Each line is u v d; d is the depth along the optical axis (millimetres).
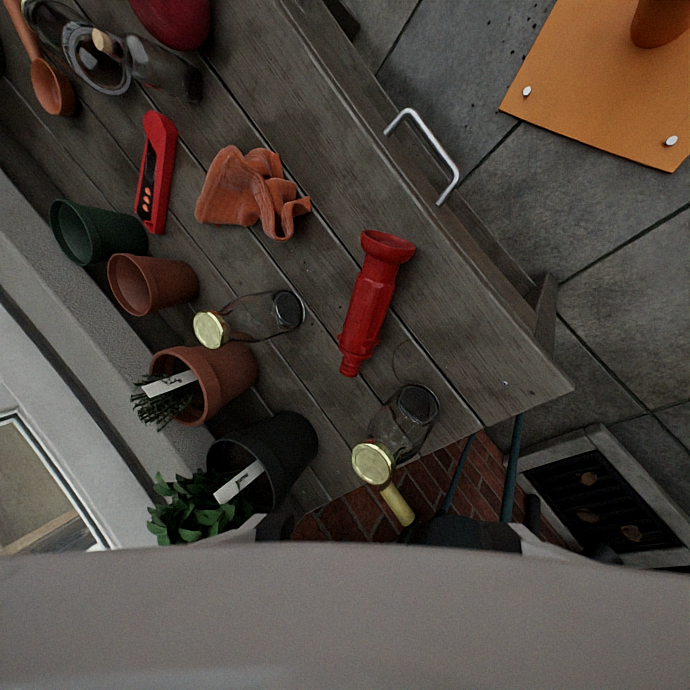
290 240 457
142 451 553
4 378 532
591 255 1012
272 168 427
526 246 1076
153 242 594
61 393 560
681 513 1060
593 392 1108
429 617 56
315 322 477
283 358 532
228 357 517
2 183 589
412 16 1074
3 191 582
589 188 977
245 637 52
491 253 872
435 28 1049
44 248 568
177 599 62
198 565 73
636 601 64
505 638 53
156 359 497
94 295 571
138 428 539
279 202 409
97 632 56
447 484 983
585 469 1132
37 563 80
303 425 526
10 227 556
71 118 591
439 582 65
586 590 66
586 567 74
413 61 1094
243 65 418
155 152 504
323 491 572
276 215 415
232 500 423
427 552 76
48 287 538
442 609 58
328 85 376
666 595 67
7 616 62
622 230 970
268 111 419
